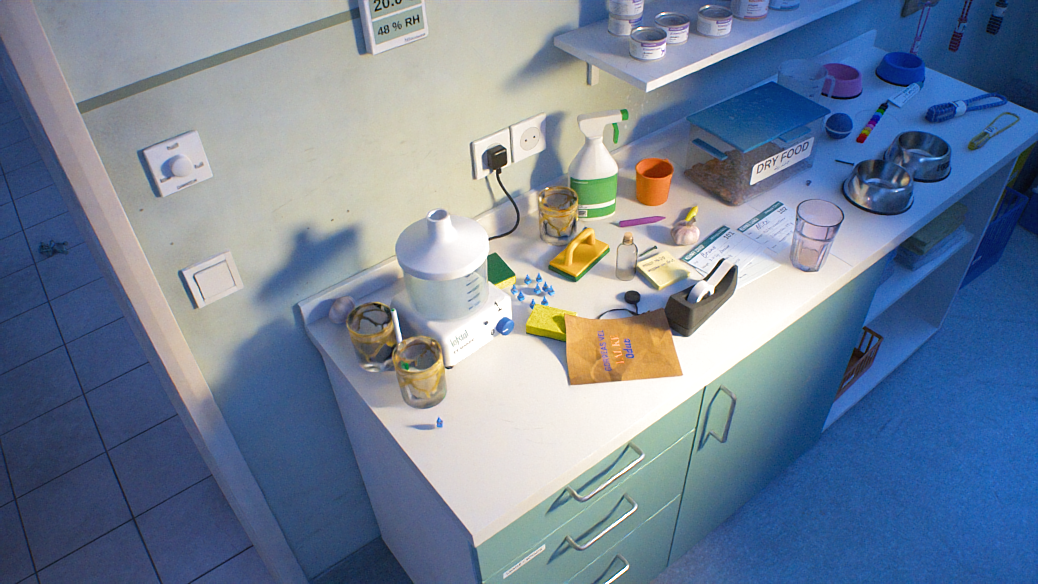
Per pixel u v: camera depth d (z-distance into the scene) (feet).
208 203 3.779
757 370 4.839
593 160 4.887
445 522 4.001
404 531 5.233
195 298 3.996
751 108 5.292
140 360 8.474
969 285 8.823
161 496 7.121
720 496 5.827
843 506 6.759
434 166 4.590
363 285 4.682
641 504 4.839
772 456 6.134
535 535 4.093
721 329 4.405
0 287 9.551
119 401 8.029
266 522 5.319
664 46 4.302
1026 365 7.864
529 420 3.979
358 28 3.778
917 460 7.072
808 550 6.461
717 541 6.575
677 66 4.260
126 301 3.776
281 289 4.364
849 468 7.053
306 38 3.633
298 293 4.459
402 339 4.452
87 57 3.052
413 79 4.154
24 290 9.482
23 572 6.532
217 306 4.146
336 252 4.474
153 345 3.980
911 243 6.520
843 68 6.499
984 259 8.709
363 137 4.156
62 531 6.848
